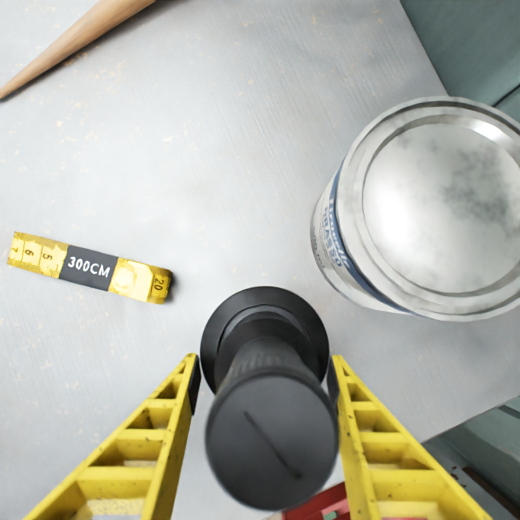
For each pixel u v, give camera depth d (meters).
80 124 0.222
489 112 0.147
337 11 0.238
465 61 0.234
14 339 0.202
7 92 0.219
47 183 0.215
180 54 0.230
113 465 0.116
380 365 0.206
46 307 0.205
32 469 0.193
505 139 0.144
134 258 0.210
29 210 0.213
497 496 0.438
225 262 0.212
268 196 0.218
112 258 0.189
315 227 0.196
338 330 0.208
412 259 0.139
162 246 0.212
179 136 0.222
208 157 0.221
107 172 0.218
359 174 0.139
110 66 0.228
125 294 0.184
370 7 0.240
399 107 0.145
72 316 0.205
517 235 0.142
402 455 0.119
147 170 0.218
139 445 0.116
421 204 0.141
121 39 0.231
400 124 0.142
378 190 0.143
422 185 0.143
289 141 0.224
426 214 0.141
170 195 0.217
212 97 0.227
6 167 0.216
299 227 0.216
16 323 0.203
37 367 0.200
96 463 0.108
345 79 0.231
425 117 0.144
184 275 0.210
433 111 0.143
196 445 0.197
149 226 0.213
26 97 0.223
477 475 0.483
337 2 0.239
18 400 0.197
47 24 0.231
